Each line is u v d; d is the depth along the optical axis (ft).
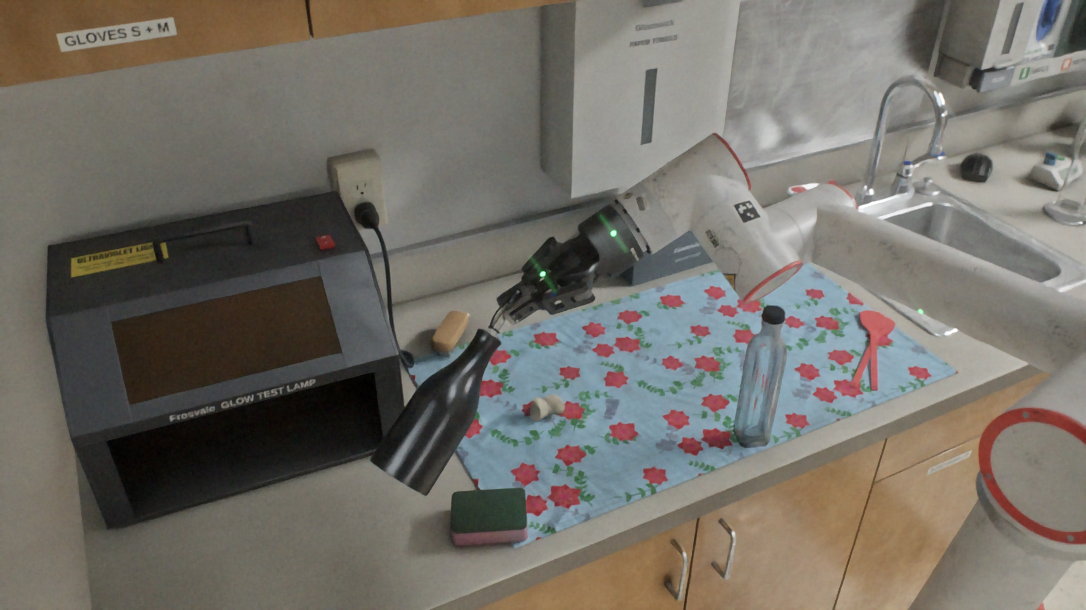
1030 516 2.351
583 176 4.830
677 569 4.337
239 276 3.764
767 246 3.183
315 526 3.761
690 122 4.976
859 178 6.379
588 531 3.748
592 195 5.419
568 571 3.724
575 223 5.390
